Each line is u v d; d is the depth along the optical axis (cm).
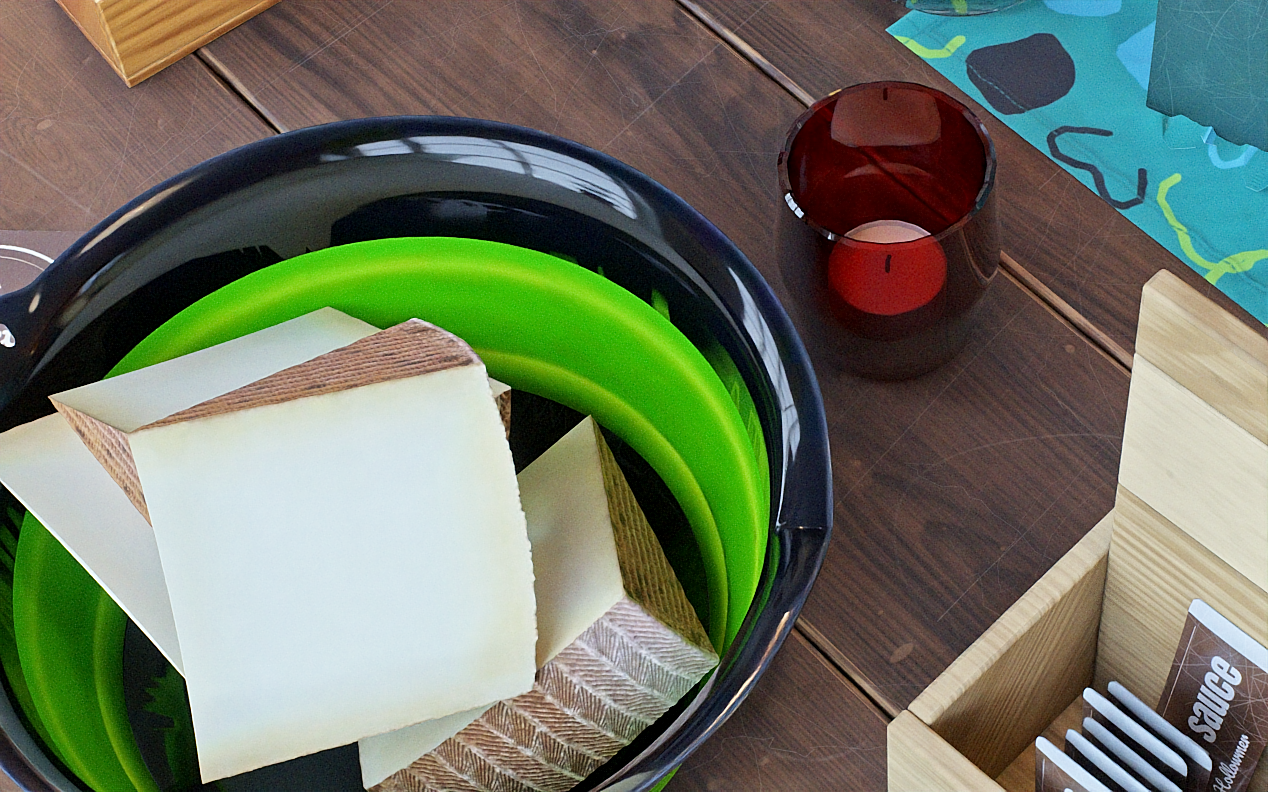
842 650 78.1
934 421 82.3
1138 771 65.0
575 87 91.2
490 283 79.5
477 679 68.9
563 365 80.4
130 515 71.0
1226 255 84.8
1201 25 83.8
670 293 75.3
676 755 64.6
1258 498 61.7
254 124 91.5
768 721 77.0
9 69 93.9
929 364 83.5
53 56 94.1
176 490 65.2
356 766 76.5
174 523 65.5
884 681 77.4
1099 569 69.9
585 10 93.2
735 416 74.8
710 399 75.9
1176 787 64.2
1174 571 67.3
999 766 73.9
